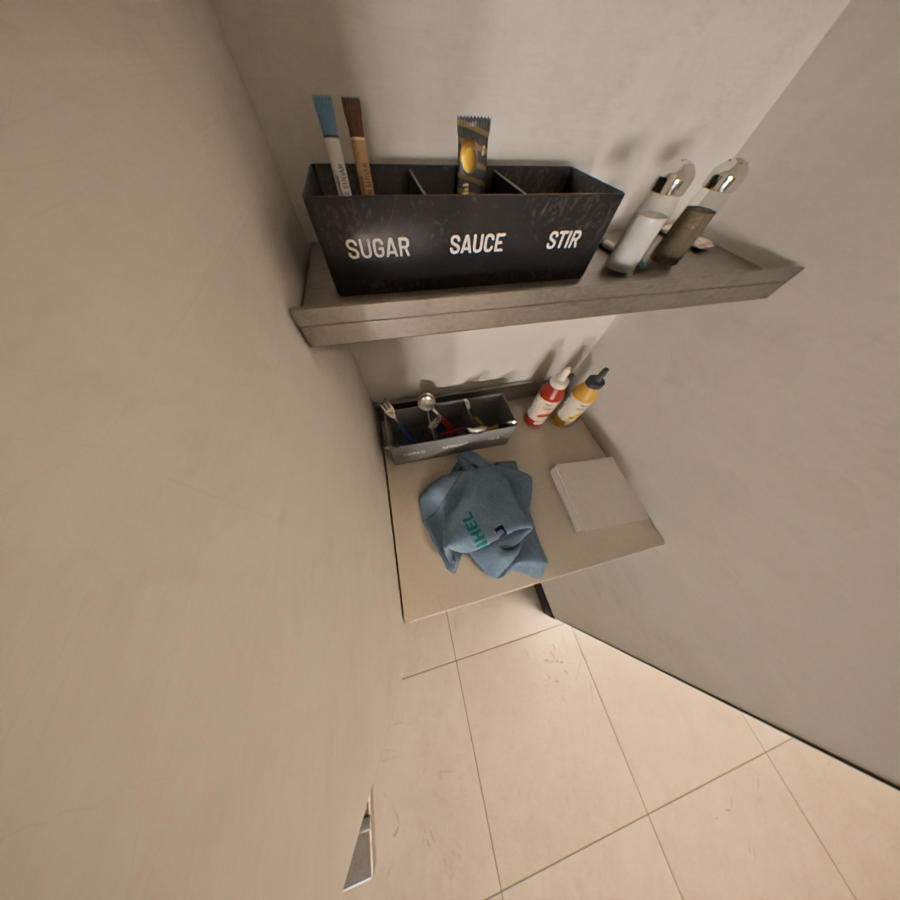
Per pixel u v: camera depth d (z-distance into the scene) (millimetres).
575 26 202
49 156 61
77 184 66
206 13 153
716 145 296
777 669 366
